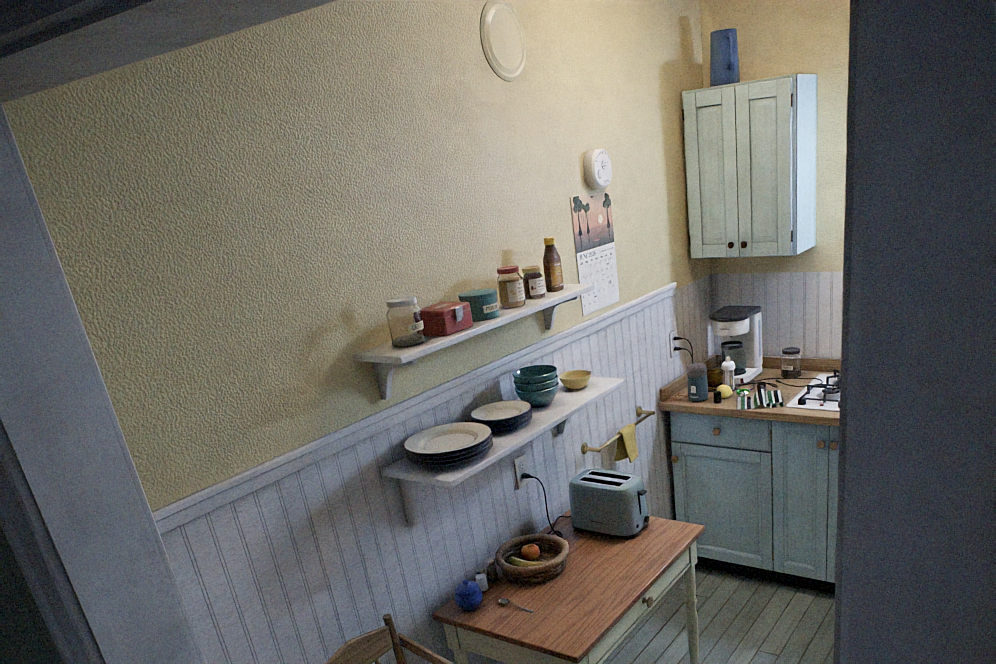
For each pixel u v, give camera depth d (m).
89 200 1.487
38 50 0.780
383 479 2.217
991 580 0.436
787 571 3.616
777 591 3.684
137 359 1.601
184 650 1.483
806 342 3.757
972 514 0.428
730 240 3.456
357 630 2.209
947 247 0.383
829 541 3.436
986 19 0.340
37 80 0.955
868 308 0.412
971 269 0.381
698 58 3.476
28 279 1.188
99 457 1.308
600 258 3.009
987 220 0.369
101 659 1.362
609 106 2.932
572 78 2.716
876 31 0.361
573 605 2.378
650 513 3.669
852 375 0.432
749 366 3.795
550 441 2.895
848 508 0.465
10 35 0.739
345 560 2.138
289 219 1.854
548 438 2.882
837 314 3.625
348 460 2.101
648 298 3.345
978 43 0.345
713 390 3.640
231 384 1.784
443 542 2.468
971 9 0.341
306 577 2.035
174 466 1.697
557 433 2.927
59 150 1.434
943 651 0.469
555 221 2.742
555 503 2.978
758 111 3.181
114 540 1.346
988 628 0.448
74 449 1.274
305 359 1.944
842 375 0.452
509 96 2.453
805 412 3.251
